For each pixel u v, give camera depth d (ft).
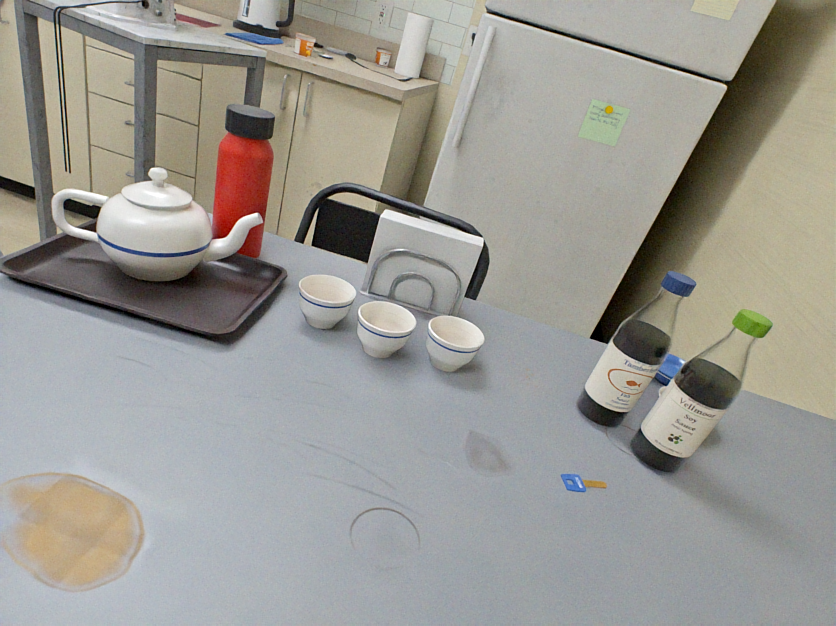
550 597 1.380
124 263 2.035
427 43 6.594
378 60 6.853
